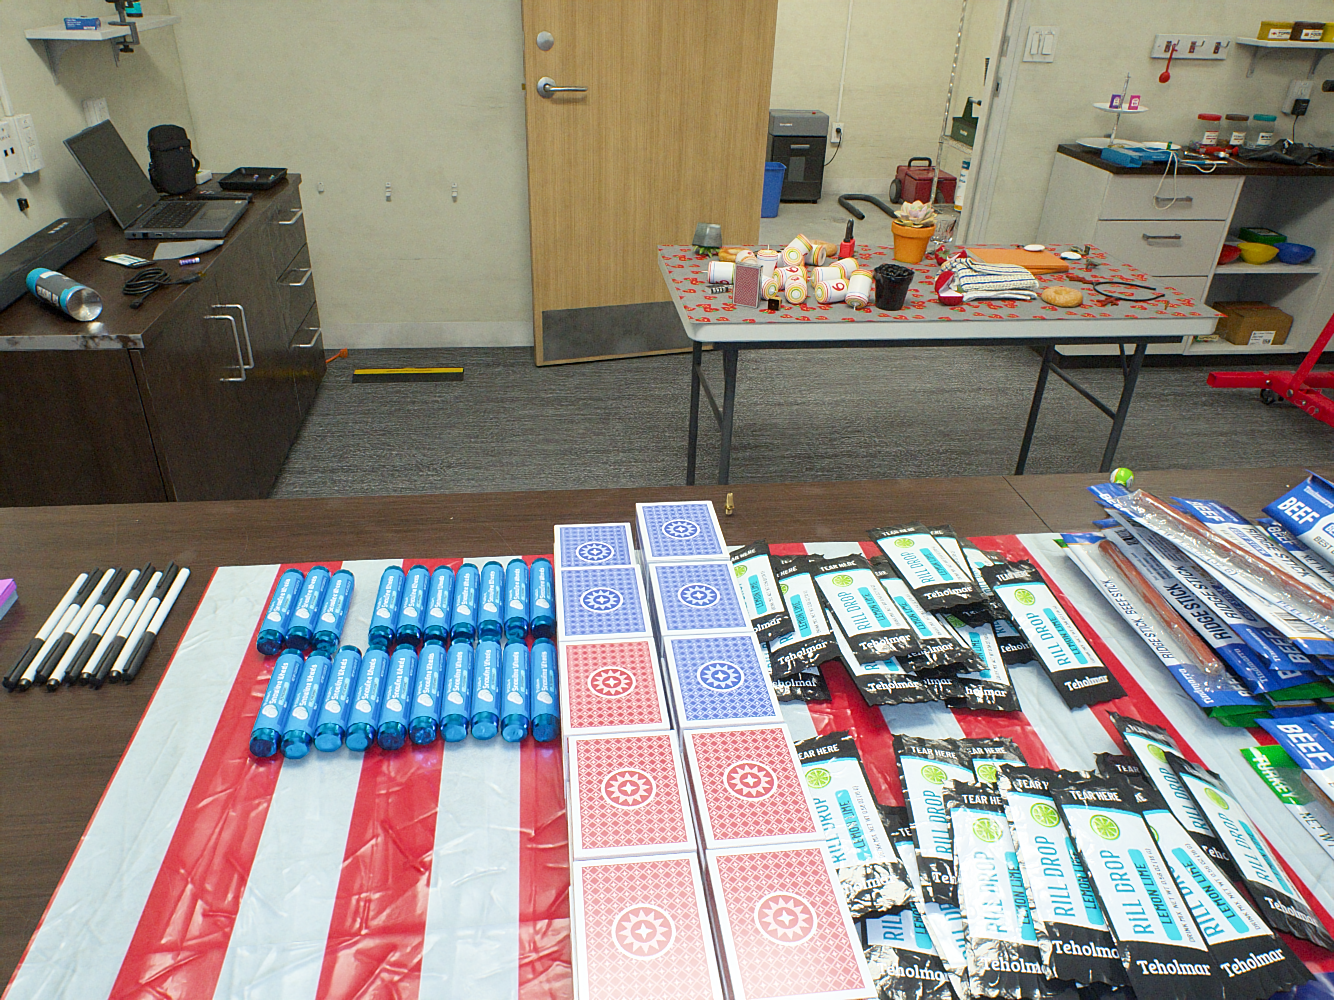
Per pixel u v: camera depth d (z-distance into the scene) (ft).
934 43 20.270
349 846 1.973
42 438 6.204
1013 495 3.364
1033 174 12.478
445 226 11.916
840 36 19.980
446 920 1.830
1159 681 2.509
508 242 12.107
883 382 12.075
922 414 11.261
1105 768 2.211
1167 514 2.716
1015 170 12.423
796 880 1.634
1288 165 11.464
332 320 12.337
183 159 9.094
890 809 2.085
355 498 3.206
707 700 2.020
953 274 7.016
